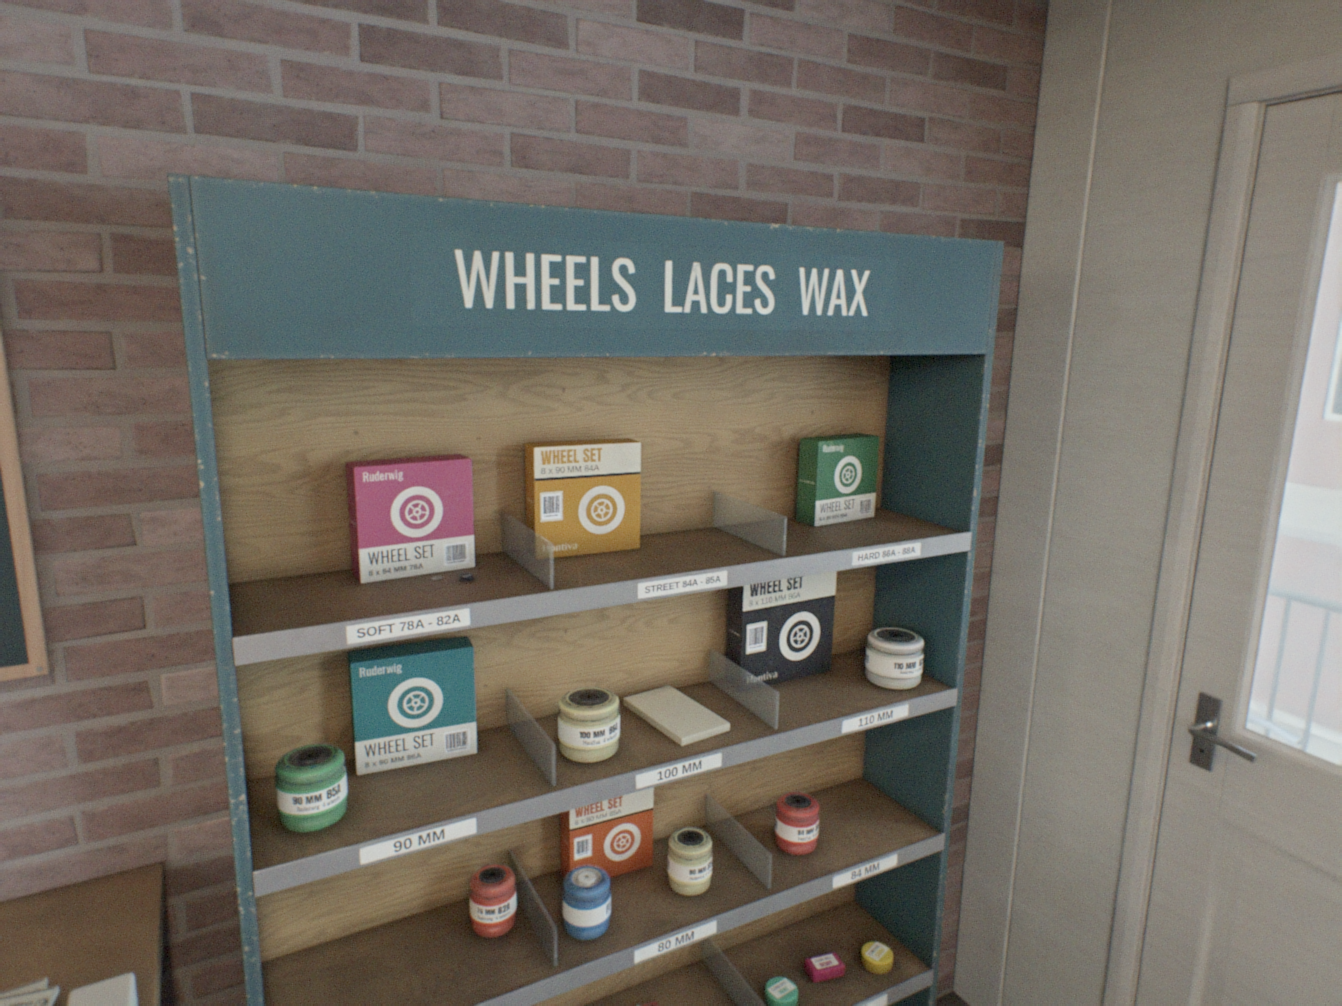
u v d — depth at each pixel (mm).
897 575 1842
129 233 1163
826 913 2020
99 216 1142
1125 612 1813
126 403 1196
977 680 2167
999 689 2125
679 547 1519
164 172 1167
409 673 1366
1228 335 1589
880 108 1705
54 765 1237
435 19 1292
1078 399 1867
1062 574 1939
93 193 1135
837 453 1688
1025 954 2126
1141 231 1716
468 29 1315
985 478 2044
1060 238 1874
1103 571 1849
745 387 1651
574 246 1174
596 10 1402
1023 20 1834
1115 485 1808
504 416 1434
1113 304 1780
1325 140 1436
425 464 1307
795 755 1893
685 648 1698
